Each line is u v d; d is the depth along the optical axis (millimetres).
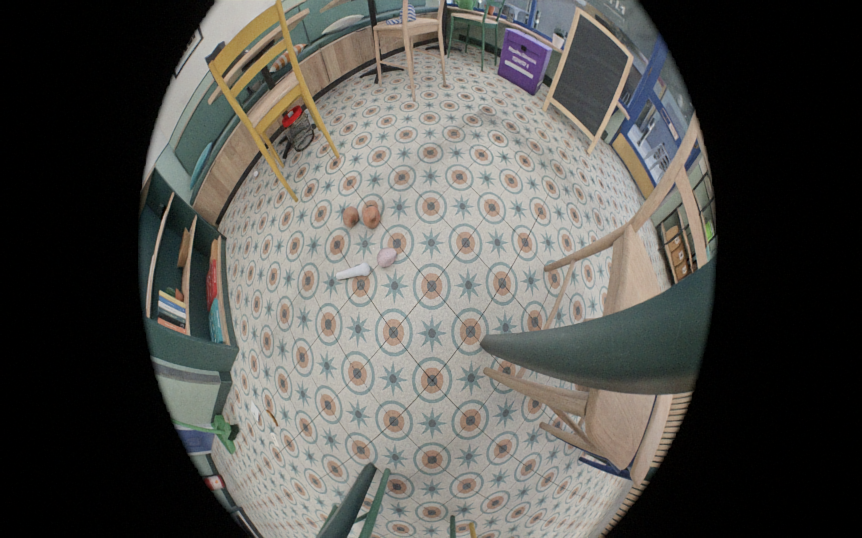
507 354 321
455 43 1634
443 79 1044
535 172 797
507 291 606
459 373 521
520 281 615
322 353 538
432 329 573
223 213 814
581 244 657
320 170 833
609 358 75
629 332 63
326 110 1078
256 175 906
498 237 676
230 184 776
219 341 363
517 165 808
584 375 110
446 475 382
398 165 808
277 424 391
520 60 963
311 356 531
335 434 430
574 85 709
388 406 485
